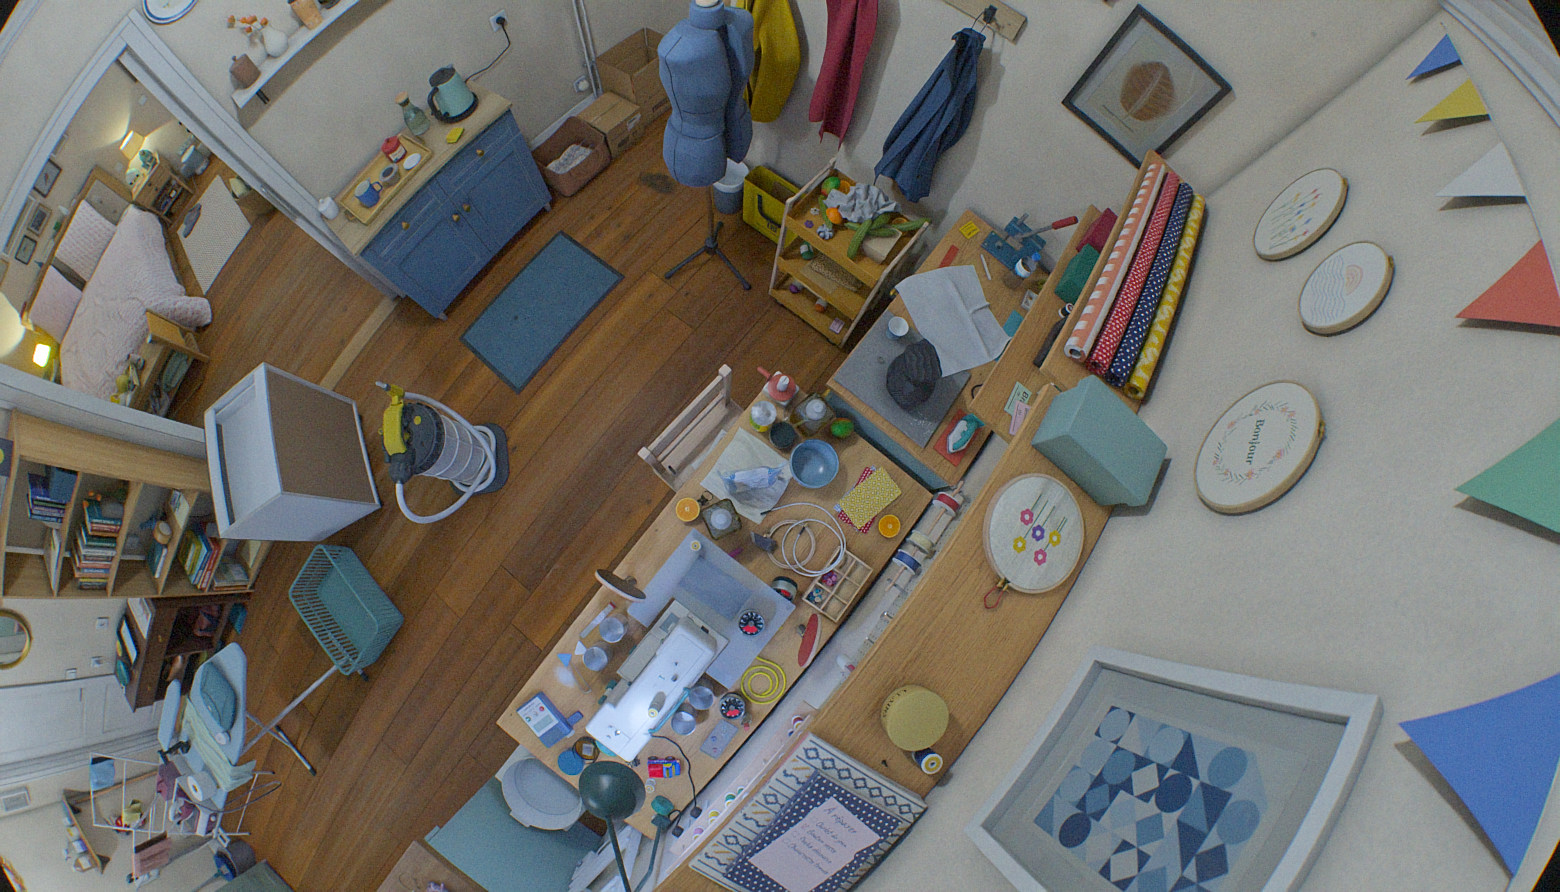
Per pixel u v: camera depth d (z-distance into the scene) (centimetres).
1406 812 8.8
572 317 238.2
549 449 227.6
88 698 79.7
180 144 195.9
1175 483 60.8
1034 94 113.1
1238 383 57.3
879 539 158.4
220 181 230.1
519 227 230.3
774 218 234.7
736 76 127.1
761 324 246.8
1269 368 51.4
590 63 221.7
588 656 139.4
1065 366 81.8
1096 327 79.2
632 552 150.9
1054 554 68.6
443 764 195.2
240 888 116.6
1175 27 67.4
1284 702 24.3
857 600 154.7
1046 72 104.2
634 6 211.4
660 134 261.6
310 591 200.9
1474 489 13.4
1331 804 14.5
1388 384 28.4
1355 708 17.4
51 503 52.8
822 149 193.6
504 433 225.7
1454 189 16.6
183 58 50.0
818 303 235.4
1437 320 21.8
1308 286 46.3
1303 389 41.2
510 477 223.6
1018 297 162.4
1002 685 65.9
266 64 80.1
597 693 142.5
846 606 151.1
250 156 101.2
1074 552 69.0
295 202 134.1
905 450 153.8
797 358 245.6
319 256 230.8
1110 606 58.6
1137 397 80.7
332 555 187.8
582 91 237.6
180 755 97.5
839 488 159.9
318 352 222.0
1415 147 24.5
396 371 225.6
